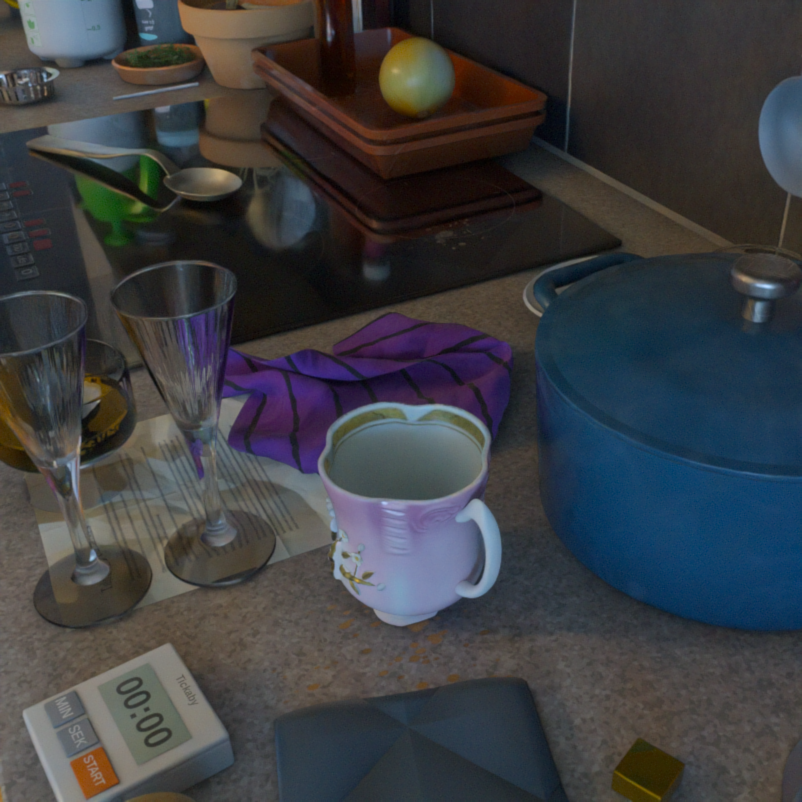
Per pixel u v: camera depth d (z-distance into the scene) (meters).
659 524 0.464
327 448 0.480
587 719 0.449
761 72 0.760
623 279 0.559
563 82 1.002
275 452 0.600
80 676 0.479
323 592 0.521
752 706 0.452
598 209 0.920
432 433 0.513
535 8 1.013
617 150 0.951
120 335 0.741
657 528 0.466
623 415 0.461
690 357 0.479
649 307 0.521
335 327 0.753
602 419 0.462
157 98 1.251
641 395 0.465
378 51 1.257
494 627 0.496
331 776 0.415
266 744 0.443
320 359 0.666
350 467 0.507
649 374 0.473
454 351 0.689
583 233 0.864
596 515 0.492
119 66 1.294
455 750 0.426
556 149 1.044
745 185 0.808
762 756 0.430
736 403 0.451
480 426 0.491
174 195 0.966
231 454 0.623
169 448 0.631
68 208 0.948
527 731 0.433
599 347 0.499
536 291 0.599
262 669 0.479
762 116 0.691
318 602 0.515
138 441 0.638
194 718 0.432
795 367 0.467
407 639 0.492
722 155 0.823
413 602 0.480
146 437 0.641
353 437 0.506
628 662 0.475
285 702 0.461
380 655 0.484
